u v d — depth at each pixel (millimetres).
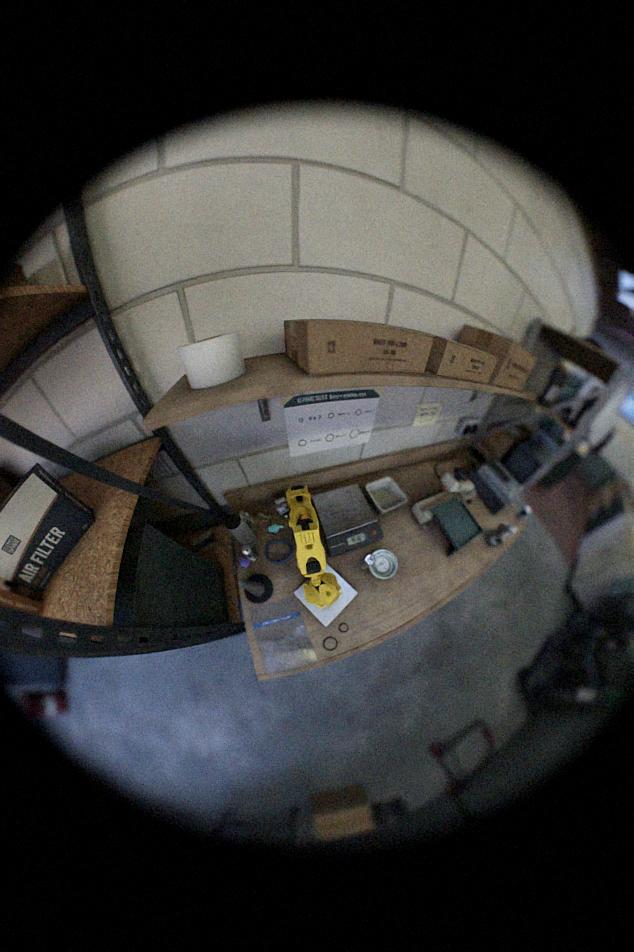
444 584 458
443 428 732
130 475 240
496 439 779
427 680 707
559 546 1175
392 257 205
